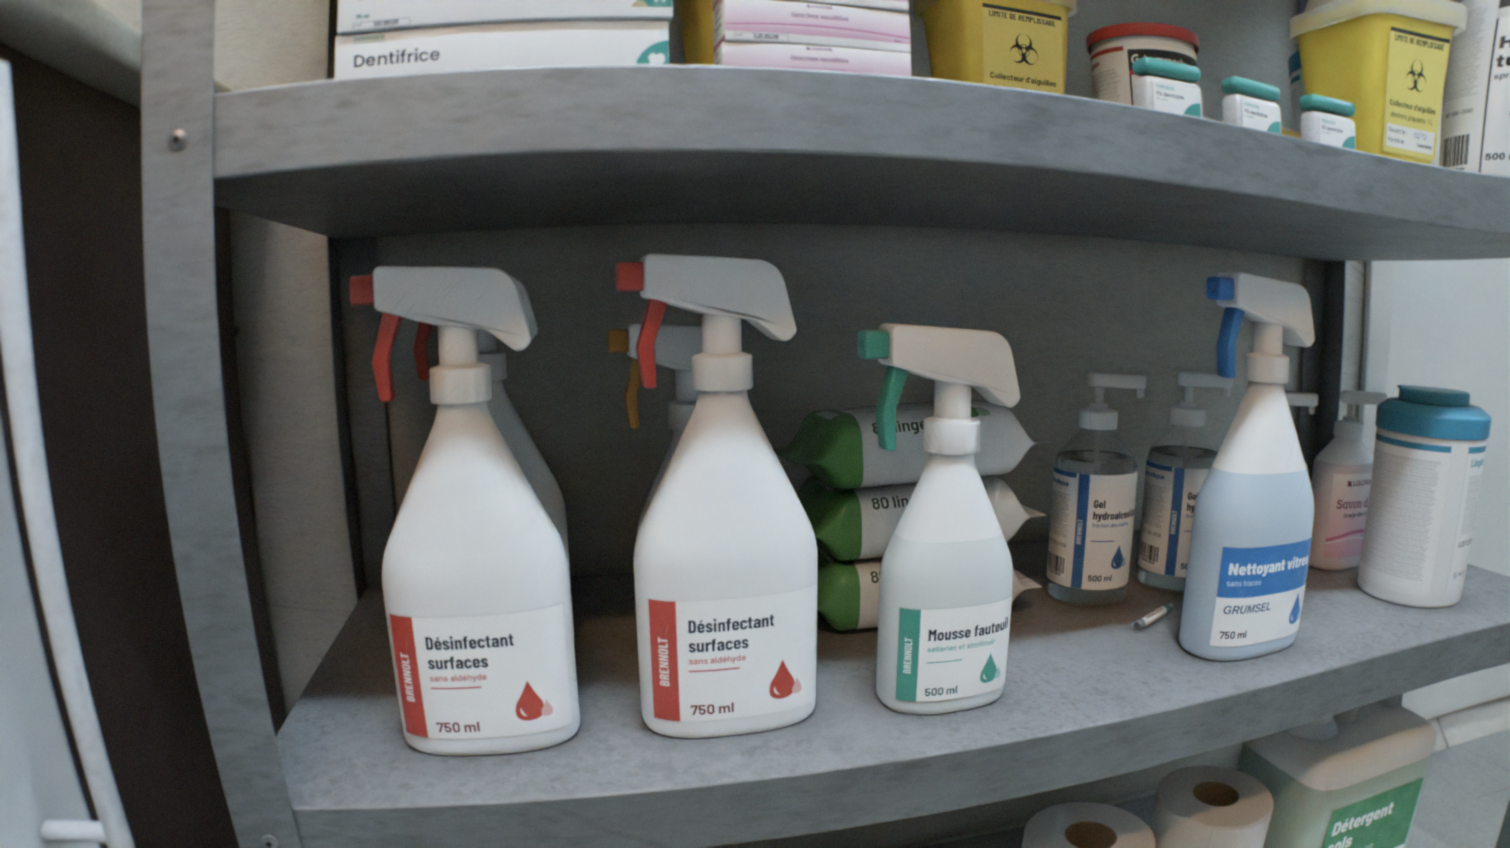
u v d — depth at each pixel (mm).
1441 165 590
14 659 310
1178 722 518
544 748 500
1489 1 535
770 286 483
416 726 483
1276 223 585
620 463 826
